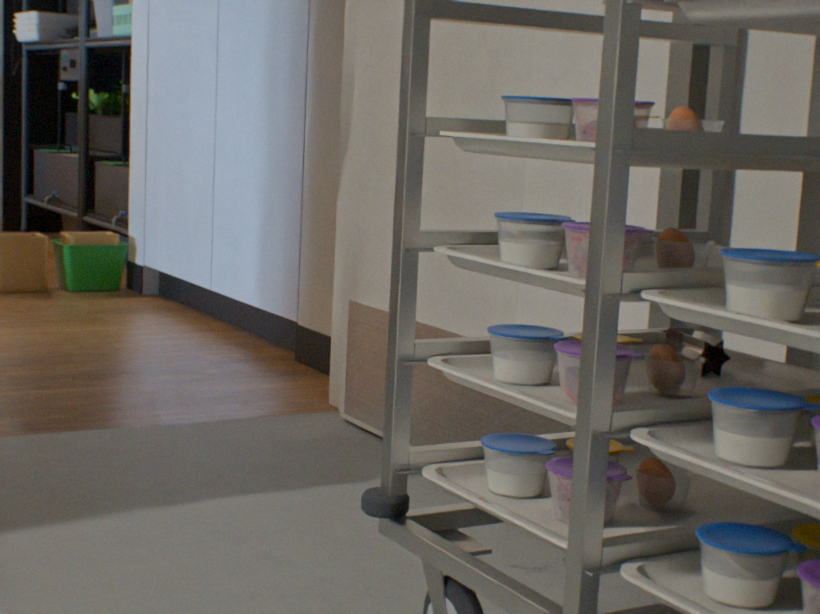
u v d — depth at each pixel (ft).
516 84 7.573
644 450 5.895
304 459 8.505
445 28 8.208
